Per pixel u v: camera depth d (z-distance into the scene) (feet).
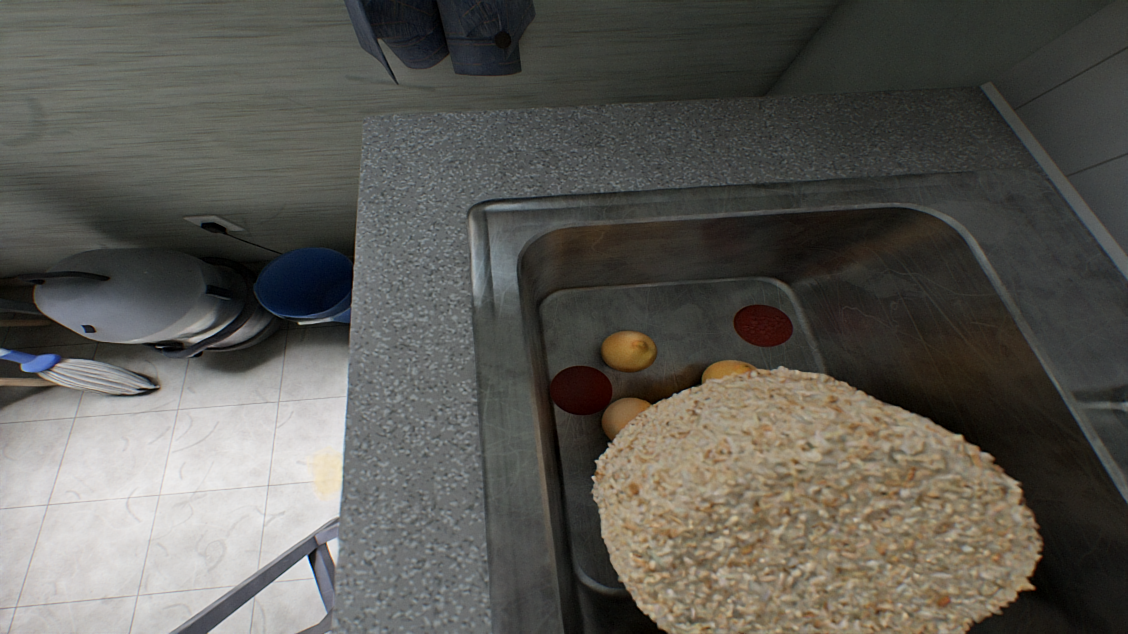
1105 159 0.839
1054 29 0.908
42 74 1.499
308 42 1.450
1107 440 0.692
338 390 3.548
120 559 3.040
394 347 0.748
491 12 1.117
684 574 0.539
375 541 0.627
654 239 0.975
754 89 1.894
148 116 1.761
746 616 0.556
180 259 2.754
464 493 0.654
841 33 1.470
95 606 2.926
